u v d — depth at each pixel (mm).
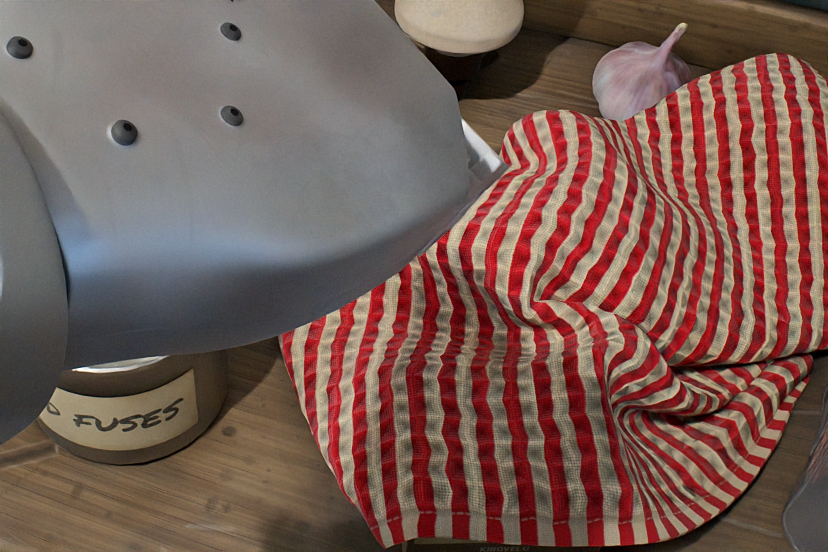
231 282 143
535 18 669
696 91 563
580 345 431
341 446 410
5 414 120
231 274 142
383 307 473
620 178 469
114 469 437
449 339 453
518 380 412
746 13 621
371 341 453
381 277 179
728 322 466
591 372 404
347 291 168
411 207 164
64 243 128
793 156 522
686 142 550
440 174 171
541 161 495
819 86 549
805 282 492
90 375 393
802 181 516
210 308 145
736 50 638
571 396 400
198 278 140
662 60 583
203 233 138
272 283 147
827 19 611
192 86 147
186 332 148
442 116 177
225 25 158
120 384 401
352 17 179
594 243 450
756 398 458
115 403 408
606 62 598
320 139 155
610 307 448
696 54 648
